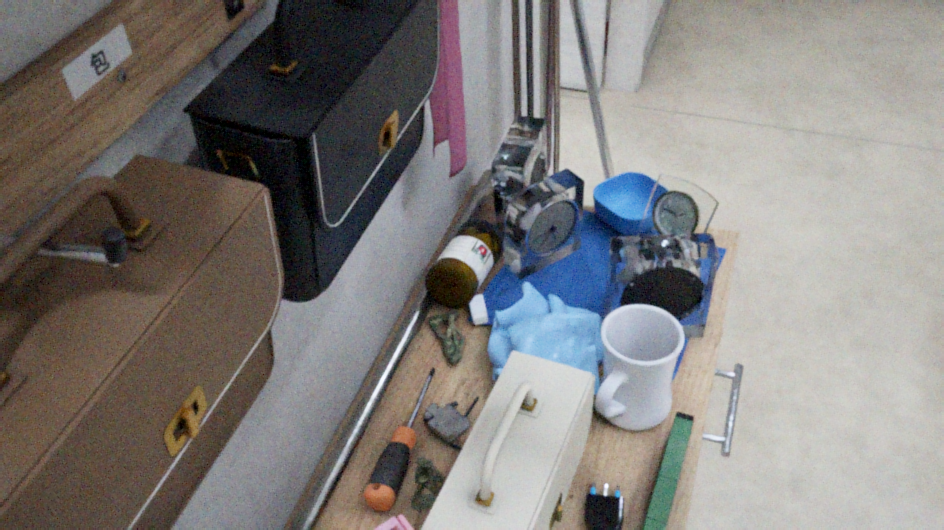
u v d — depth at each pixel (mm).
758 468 1904
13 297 441
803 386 2061
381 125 655
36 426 387
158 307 438
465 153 1059
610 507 926
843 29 3251
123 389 416
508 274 1210
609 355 955
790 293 2281
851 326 2191
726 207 2540
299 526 913
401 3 665
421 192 1156
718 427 1984
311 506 930
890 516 1812
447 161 1234
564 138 2818
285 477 927
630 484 963
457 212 1312
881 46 3154
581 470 978
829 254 2382
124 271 456
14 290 444
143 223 472
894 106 2879
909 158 2676
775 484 1874
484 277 1157
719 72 3070
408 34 663
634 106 2936
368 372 1100
